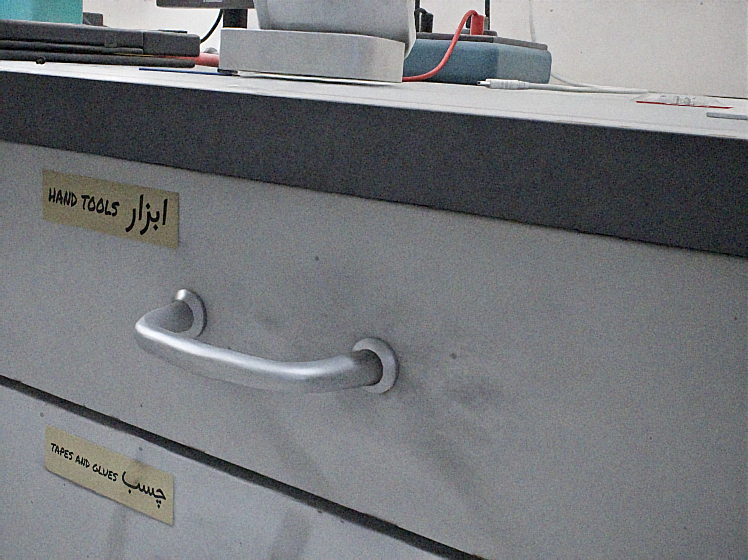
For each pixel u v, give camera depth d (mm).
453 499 347
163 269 417
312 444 382
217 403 410
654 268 292
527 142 279
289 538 397
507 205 285
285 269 377
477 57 707
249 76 558
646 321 296
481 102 372
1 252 483
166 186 409
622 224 266
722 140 247
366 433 365
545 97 508
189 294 406
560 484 321
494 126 284
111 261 436
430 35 725
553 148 274
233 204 388
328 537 384
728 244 250
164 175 408
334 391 372
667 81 933
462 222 328
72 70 453
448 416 343
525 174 280
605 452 310
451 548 361
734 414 285
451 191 295
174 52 669
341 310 364
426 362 345
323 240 364
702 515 295
